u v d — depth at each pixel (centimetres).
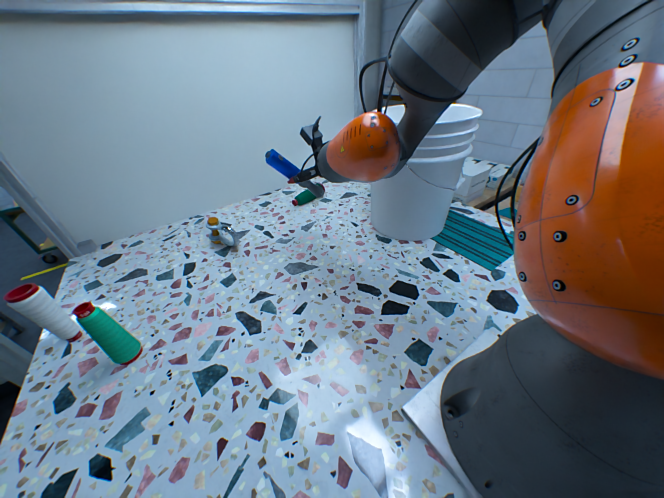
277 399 45.5
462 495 34.0
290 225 94.7
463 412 38.4
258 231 92.9
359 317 58.7
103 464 39.6
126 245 91.6
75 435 43.1
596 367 23.6
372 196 82.8
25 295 49.1
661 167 13.1
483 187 111.3
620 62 16.6
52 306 53.4
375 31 158.2
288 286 68.6
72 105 73.0
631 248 13.2
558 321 17.3
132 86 78.0
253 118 101.8
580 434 23.0
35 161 74.1
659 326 12.7
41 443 42.5
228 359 52.5
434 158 63.0
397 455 37.9
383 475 36.2
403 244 80.1
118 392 48.6
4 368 131.3
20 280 222.2
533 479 27.6
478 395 33.8
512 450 28.9
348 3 97.5
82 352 56.4
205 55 84.2
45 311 52.2
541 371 26.0
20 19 61.6
